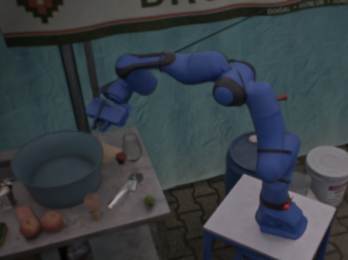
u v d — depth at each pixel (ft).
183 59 5.378
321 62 9.706
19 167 6.214
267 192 5.953
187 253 8.989
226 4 7.779
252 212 6.513
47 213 5.788
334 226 9.665
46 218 5.742
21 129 8.015
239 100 5.158
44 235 5.850
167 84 8.648
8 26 6.652
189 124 9.339
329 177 9.310
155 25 7.509
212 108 9.406
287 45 9.164
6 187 6.182
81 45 7.522
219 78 5.170
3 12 6.514
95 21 7.073
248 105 5.325
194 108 9.178
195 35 8.255
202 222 9.628
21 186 6.507
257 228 6.289
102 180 6.661
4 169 6.532
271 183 5.881
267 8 8.111
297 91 9.956
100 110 5.894
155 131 9.084
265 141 5.443
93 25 7.093
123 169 6.858
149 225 9.502
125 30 7.362
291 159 5.658
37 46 6.966
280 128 5.418
